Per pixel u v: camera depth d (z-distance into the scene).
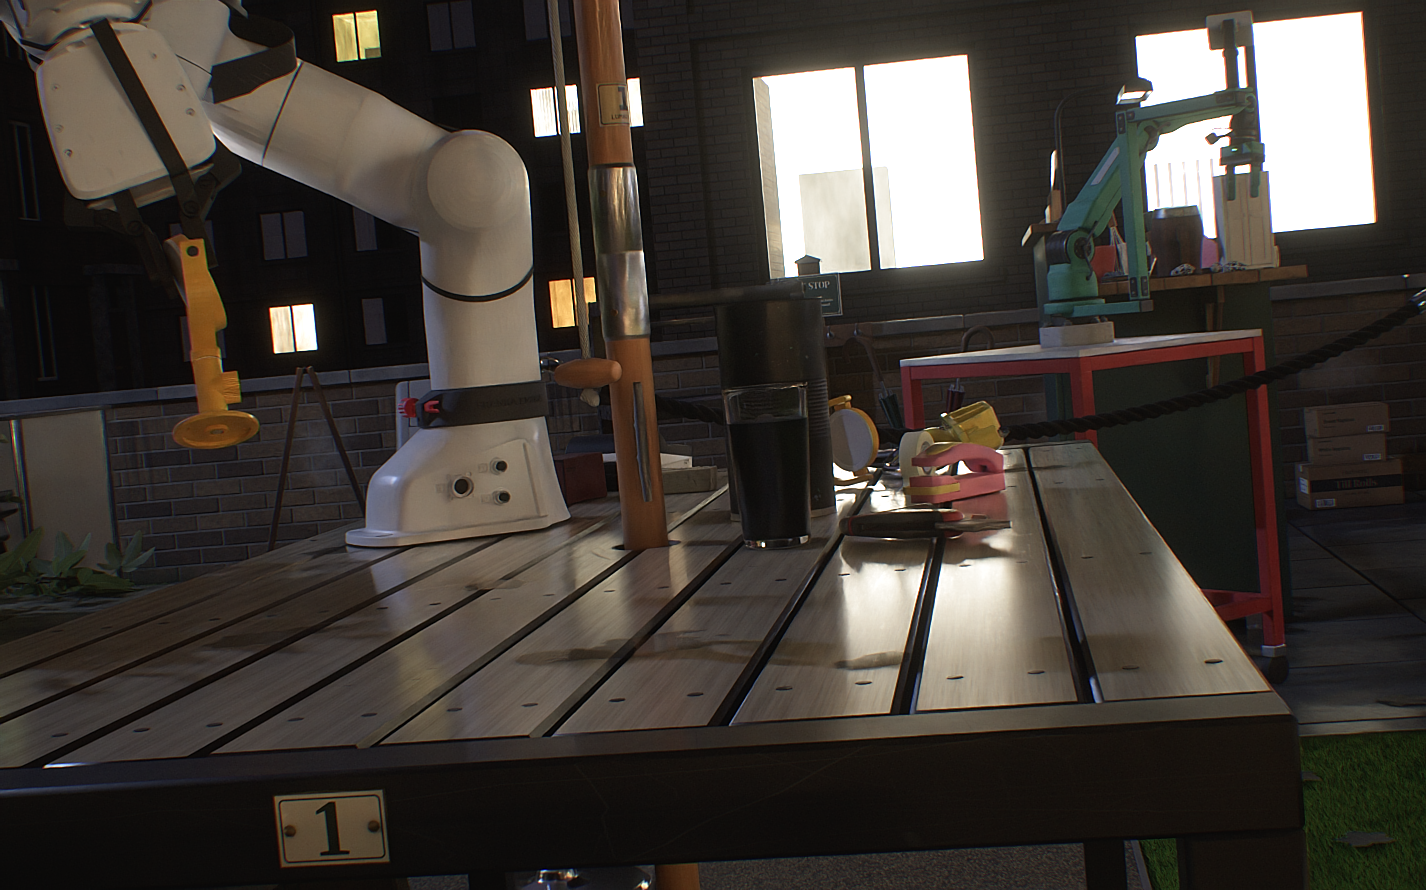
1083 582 1.233
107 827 0.883
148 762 0.925
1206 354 4.310
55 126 1.274
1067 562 1.331
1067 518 1.592
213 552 8.775
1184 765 0.814
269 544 6.695
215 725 1.007
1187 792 0.815
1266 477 4.423
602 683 1.065
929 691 0.927
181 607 1.543
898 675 0.975
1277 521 5.215
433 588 1.510
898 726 0.853
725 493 2.119
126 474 8.804
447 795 0.860
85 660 1.288
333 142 1.866
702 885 3.283
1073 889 3.075
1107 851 2.413
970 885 3.146
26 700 1.145
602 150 1.636
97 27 1.275
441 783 0.859
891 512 1.554
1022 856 3.282
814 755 0.836
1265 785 0.811
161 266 1.269
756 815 0.841
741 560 1.510
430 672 1.111
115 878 0.884
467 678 1.108
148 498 8.803
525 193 1.857
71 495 4.375
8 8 1.373
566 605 1.368
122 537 8.834
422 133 1.949
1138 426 5.246
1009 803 0.826
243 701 1.075
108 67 1.283
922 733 0.835
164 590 1.669
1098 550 1.379
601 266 1.648
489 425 1.903
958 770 0.828
